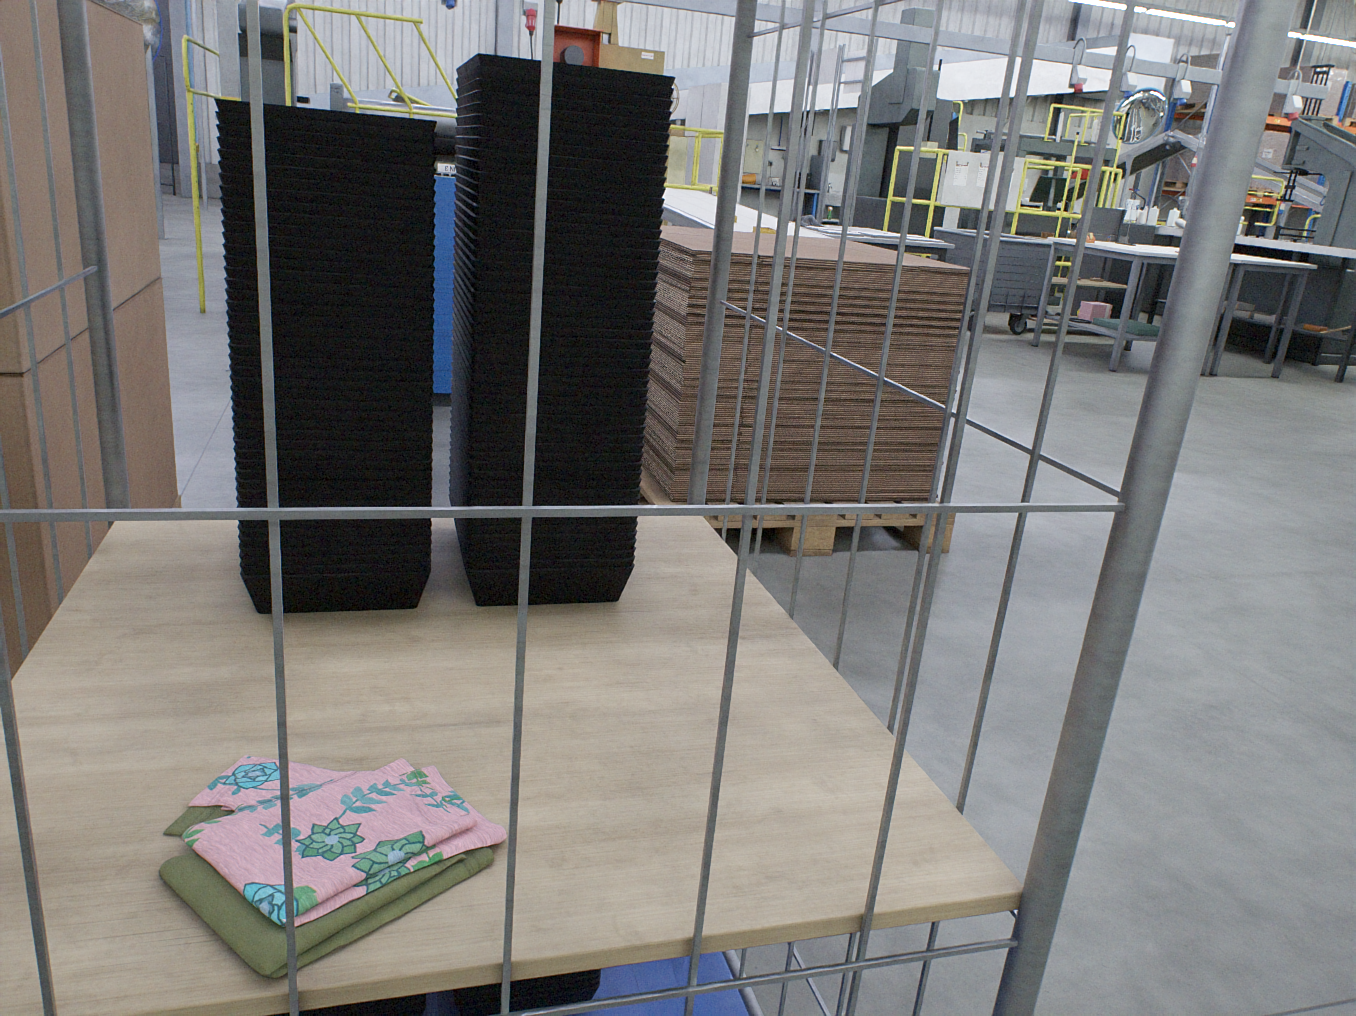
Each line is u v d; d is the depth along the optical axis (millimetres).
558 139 852
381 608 960
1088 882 1813
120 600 934
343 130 806
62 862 605
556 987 1160
